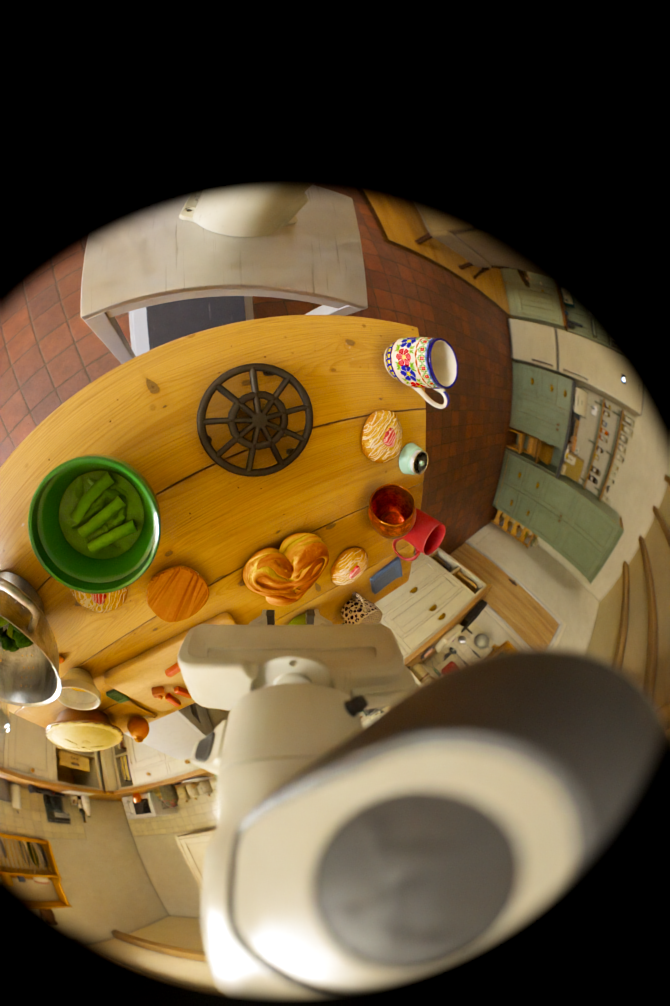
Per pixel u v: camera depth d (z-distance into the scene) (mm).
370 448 317
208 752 123
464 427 1448
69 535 181
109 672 373
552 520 1713
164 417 190
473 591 1915
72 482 151
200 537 315
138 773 1395
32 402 321
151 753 1531
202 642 194
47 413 410
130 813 1217
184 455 232
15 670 190
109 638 338
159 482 238
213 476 267
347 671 164
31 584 204
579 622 1478
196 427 216
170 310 276
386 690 161
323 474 334
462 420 1383
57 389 369
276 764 79
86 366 383
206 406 190
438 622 1735
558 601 1803
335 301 175
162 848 1199
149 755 1519
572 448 968
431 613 1807
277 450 262
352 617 558
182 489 259
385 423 289
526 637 1782
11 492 125
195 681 161
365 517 433
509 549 2596
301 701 110
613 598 973
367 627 217
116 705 459
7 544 152
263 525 350
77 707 319
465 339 758
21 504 143
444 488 1890
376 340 195
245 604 442
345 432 297
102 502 183
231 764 87
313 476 329
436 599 1884
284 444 277
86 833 797
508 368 1002
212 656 182
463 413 1330
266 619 256
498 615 2075
